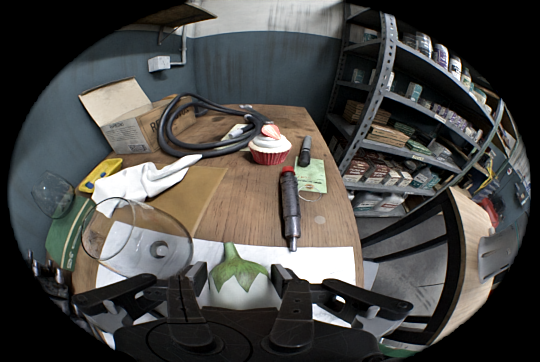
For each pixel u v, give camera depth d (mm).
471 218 148
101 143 259
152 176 188
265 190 218
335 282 69
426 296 499
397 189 753
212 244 155
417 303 477
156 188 181
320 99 703
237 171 245
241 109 528
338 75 530
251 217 185
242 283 87
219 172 242
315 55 432
